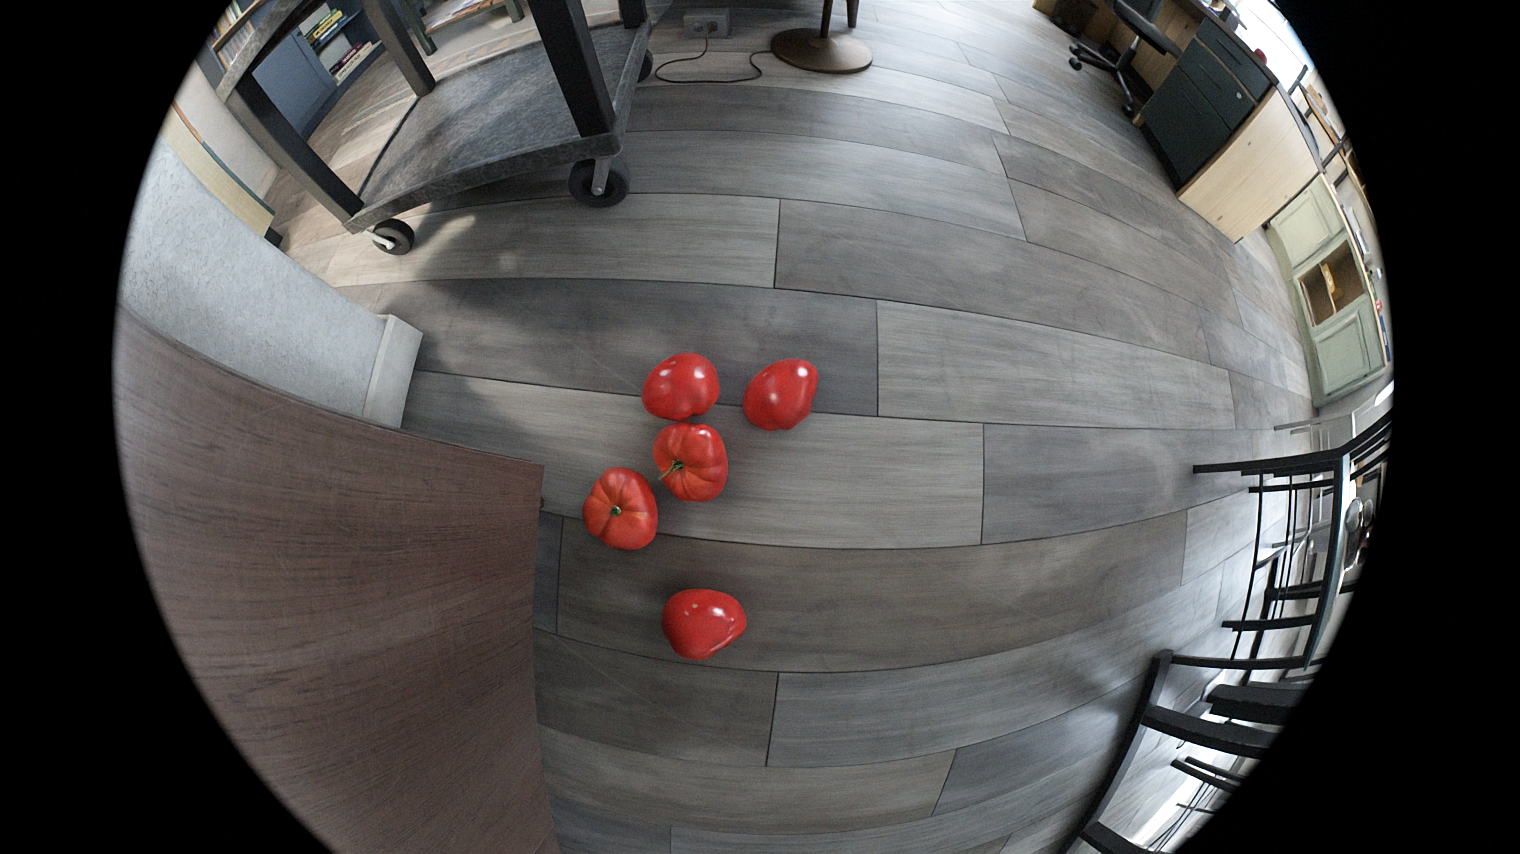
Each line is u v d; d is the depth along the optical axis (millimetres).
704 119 697
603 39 579
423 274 597
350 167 756
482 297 578
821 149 670
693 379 450
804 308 569
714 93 727
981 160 685
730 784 357
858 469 503
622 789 344
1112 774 246
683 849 297
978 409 526
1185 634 359
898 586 455
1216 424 507
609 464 502
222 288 134
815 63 750
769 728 393
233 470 53
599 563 462
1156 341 568
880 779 353
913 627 436
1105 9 934
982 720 377
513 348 550
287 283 252
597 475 497
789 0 921
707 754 376
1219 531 425
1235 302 629
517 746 228
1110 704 343
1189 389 535
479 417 517
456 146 491
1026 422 519
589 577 456
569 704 393
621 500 430
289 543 80
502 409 522
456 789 119
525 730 252
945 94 759
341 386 377
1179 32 534
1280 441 470
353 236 647
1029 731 356
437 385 531
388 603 142
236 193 366
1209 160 528
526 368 541
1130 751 254
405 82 909
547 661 413
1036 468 498
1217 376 546
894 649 428
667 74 757
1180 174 685
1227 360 559
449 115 529
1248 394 528
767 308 569
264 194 849
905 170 660
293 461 93
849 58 760
